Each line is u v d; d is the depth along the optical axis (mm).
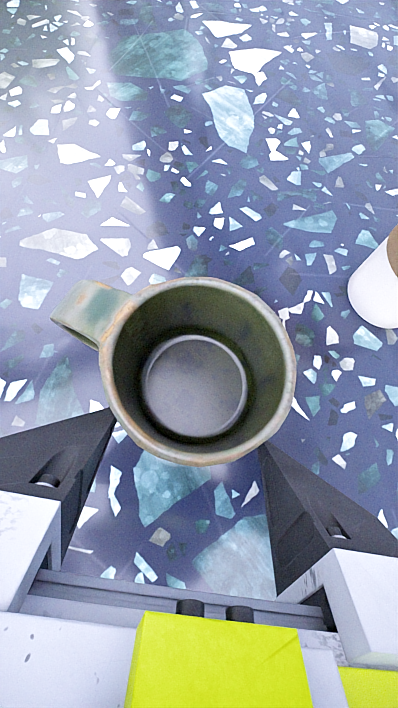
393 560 73
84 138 232
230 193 226
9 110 236
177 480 159
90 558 145
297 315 197
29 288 188
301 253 213
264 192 229
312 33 305
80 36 274
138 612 57
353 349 192
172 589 66
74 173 220
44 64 257
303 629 62
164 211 215
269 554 151
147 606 62
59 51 264
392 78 291
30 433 88
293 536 91
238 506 157
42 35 270
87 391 170
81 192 215
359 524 88
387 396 183
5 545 53
